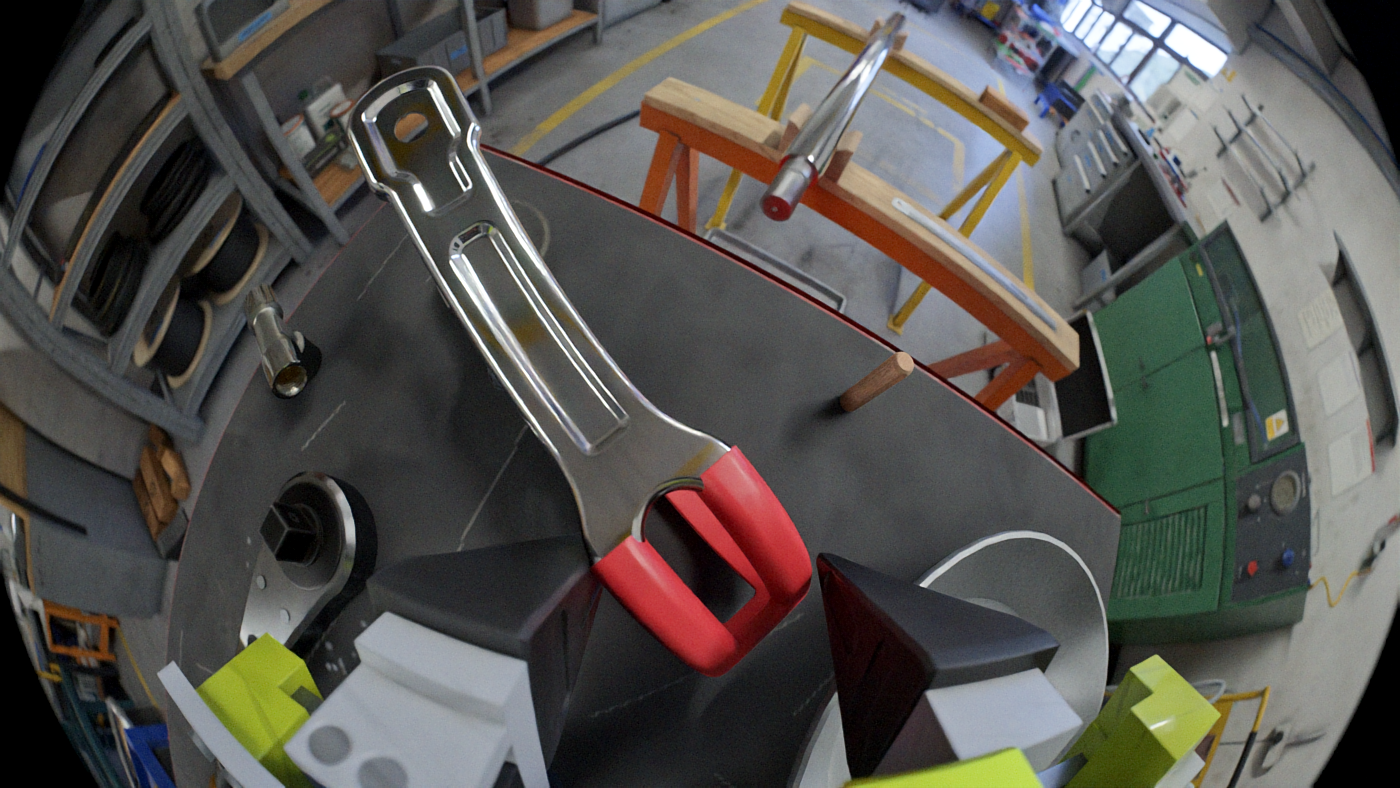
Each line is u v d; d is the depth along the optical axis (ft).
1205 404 2.274
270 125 1.920
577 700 0.345
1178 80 3.819
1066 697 0.320
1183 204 3.220
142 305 1.291
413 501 0.386
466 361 0.453
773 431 0.486
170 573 1.730
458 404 0.434
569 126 4.901
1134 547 2.688
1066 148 7.680
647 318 0.511
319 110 3.128
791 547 0.276
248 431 0.353
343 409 0.401
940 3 10.583
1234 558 1.301
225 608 0.253
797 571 0.286
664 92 1.714
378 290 0.463
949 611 0.195
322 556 0.283
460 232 0.249
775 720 0.365
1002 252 5.555
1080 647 0.337
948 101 2.693
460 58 4.049
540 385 0.273
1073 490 0.535
